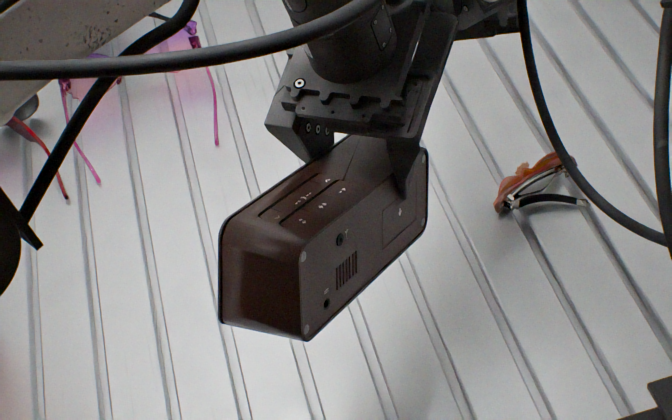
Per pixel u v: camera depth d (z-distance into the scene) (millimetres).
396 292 890
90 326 922
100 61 405
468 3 737
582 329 847
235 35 1190
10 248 492
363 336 879
